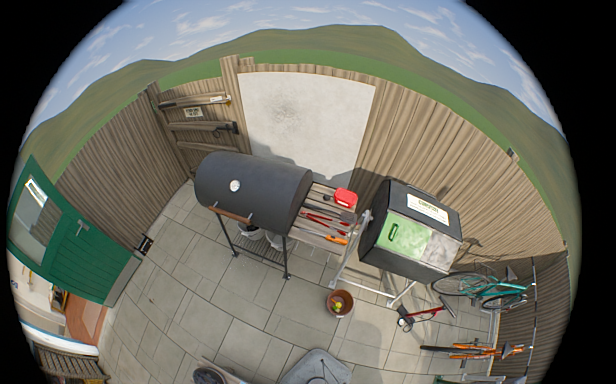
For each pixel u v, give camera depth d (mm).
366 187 1327
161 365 1143
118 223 1395
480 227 975
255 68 780
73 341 668
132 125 1112
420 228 773
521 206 537
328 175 1386
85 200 874
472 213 943
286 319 1471
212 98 987
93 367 691
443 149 750
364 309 1495
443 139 701
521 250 734
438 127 663
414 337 1311
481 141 531
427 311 1102
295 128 1118
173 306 1479
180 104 1108
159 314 1420
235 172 882
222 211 908
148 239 1798
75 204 753
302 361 1190
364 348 1315
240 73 829
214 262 1729
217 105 1101
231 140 1412
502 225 789
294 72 752
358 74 645
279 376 1212
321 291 1593
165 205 2128
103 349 1026
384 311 1472
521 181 438
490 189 696
